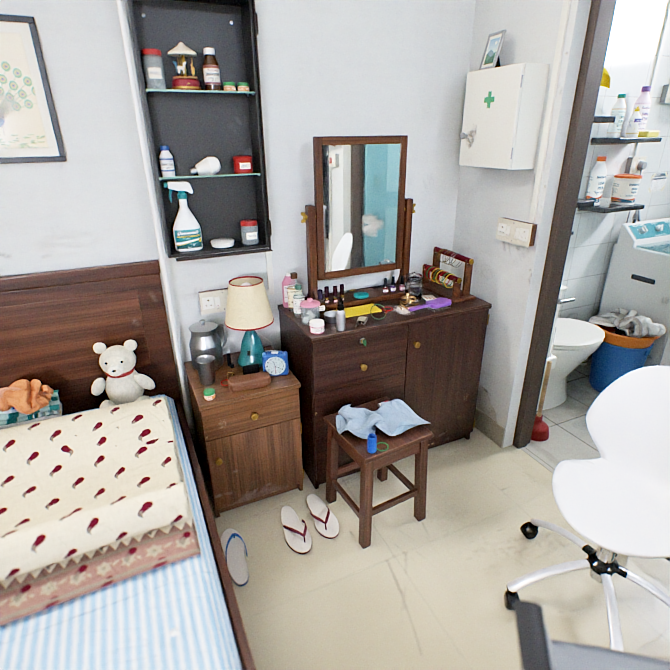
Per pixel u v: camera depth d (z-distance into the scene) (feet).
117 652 3.077
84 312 5.543
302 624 4.821
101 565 3.633
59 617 3.303
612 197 8.594
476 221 7.099
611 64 7.696
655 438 4.583
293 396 5.892
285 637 4.698
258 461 6.036
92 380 5.890
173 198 5.638
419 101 6.538
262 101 5.678
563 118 5.542
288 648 4.598
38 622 3.273
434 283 7.436
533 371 6.869
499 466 7.061
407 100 6.458
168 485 4.388
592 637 4.672
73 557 3.695
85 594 3.464
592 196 8.333
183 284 6.089
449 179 7.221
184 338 6.364
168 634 3.224
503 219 6.434
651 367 4.606
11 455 4.415
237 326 5.859
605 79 7.451
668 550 3.988
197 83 5.069
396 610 4.953
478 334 6.794
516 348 6.801
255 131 5.536
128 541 3.832
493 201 6.703
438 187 7.190
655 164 9.049
